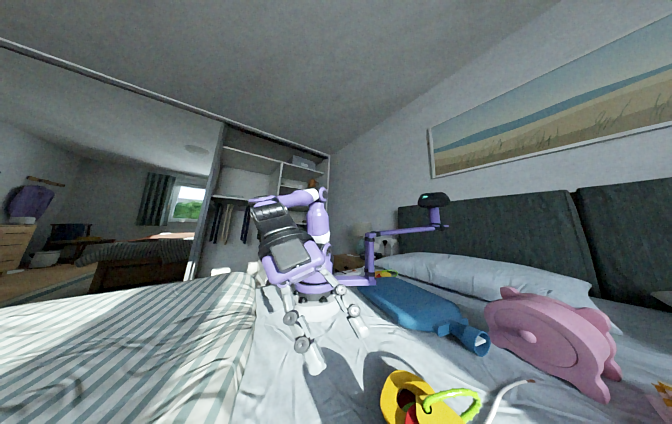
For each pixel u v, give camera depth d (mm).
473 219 863
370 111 1550
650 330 351
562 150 706
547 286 412
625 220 533
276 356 263
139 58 1095
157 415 119
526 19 852
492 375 235
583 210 603
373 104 1461
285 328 336
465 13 834
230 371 154
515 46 896
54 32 954
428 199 471
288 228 197
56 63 906
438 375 234
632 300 505
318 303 379
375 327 346
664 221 485
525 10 818
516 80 870
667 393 188
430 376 233
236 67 1144
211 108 1553
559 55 758
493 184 878
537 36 830
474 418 181
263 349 278
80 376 174
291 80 1237
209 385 139
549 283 431
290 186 1771
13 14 875
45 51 1062
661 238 484
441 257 683
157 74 1210
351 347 287
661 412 182
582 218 611
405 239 1178
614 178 598
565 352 226
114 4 826
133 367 183
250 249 1911
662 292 444
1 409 142
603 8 679
